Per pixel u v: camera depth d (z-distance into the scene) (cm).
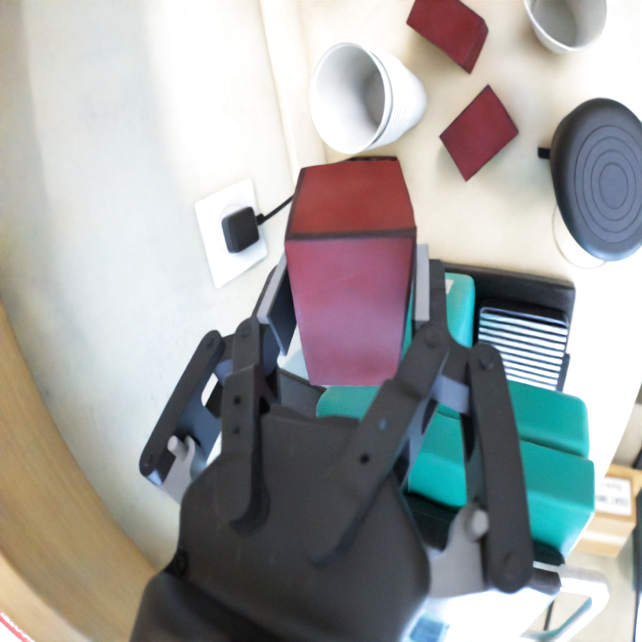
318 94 24.0
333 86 24.7
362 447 7.1
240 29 29.6
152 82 23.0
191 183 28.9
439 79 27.6
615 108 9.2
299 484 7.6
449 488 15.6
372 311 11.8
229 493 7.1
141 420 27.0
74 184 19.0
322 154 42.4
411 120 26.1
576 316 25.7
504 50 21.1
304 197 11.7
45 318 18.3
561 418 13.9
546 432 13.8
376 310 11.7
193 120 27.7
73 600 7.7
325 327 12.7
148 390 27.6
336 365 14.2
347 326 12.5
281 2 31.6
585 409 13.5
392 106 21.1
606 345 23.3
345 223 10.3
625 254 11.9
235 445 8.2
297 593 5.9
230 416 8.9
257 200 36.4
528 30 18.2
